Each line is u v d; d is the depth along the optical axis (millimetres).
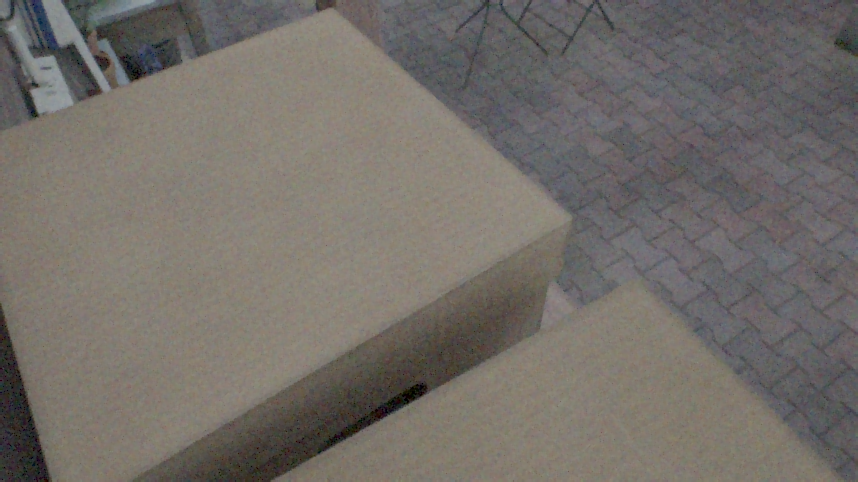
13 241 370
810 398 2089
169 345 320
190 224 373
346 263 350
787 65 3253
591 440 280
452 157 402
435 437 284
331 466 277
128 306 337
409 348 351
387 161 402
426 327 347
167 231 370
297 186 391
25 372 314
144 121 437
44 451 287
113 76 1843
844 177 2728
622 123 3011
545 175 2806
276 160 407
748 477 267
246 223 372
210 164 406
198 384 306
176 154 414
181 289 343
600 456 275
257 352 316
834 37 3395
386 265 348
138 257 358
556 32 3526
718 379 297
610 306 325
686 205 2658
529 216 367
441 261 348
